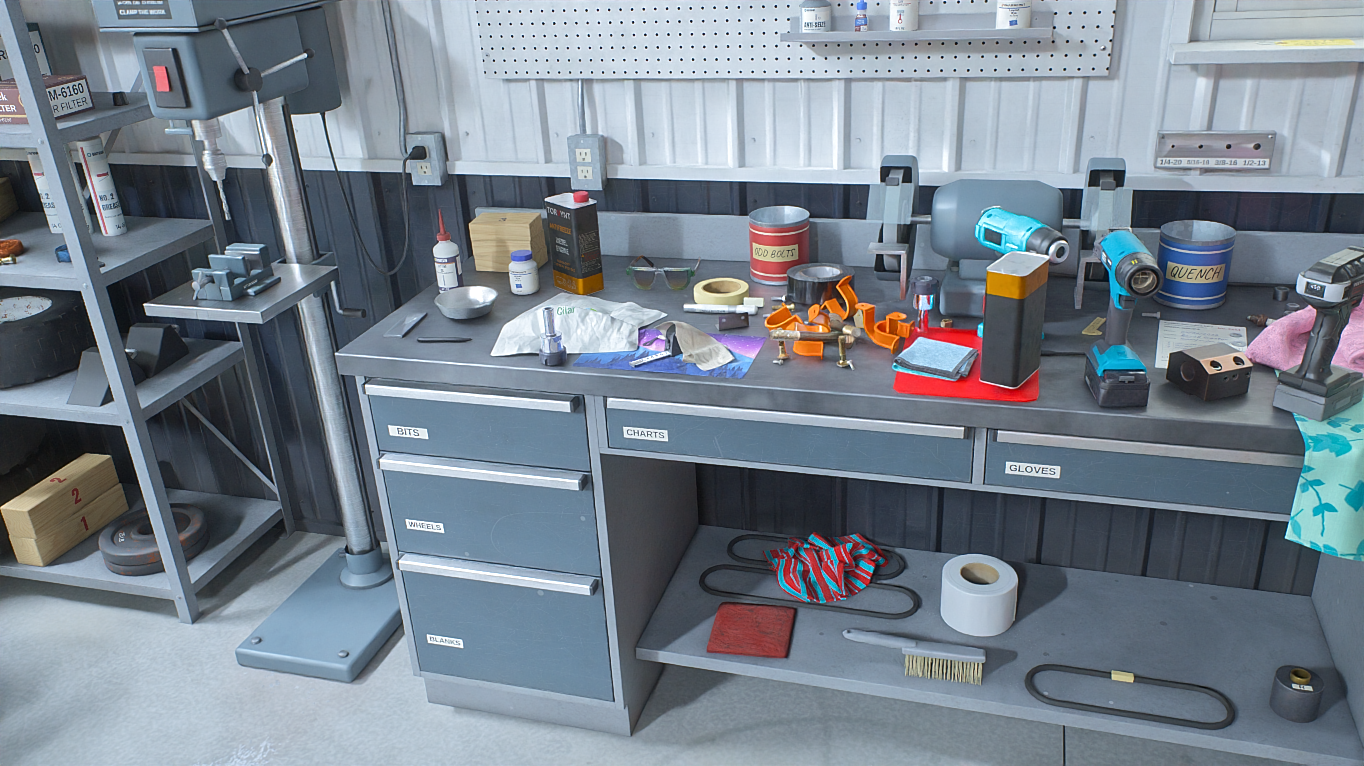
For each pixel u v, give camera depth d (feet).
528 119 8.342
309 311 8.562
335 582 9.643
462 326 7.308
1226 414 5.650
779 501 9.117
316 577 9.728
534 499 7.186
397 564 7.639
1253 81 6.867
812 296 7.232
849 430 6.323
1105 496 6.055
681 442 6.681
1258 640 7.609
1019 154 7.440
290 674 8.818
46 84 8.096
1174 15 6.783
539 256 8.286
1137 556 8.356
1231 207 7.200
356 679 8.716
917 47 7.218
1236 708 7.036
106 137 9.513
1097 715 7.034
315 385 8.854
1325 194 6.970
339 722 8.286
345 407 8.978
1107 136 7.239
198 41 6.988
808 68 7.470
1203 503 5.908
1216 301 6.889
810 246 7.991
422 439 7.242
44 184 9.146
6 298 9.851
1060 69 7.032
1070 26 6.914
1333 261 5.297
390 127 8.694
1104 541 8.438
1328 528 5.384
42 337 9.228
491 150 8.538
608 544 7.173
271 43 7.642
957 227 6.782
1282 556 8.100
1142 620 7.856
